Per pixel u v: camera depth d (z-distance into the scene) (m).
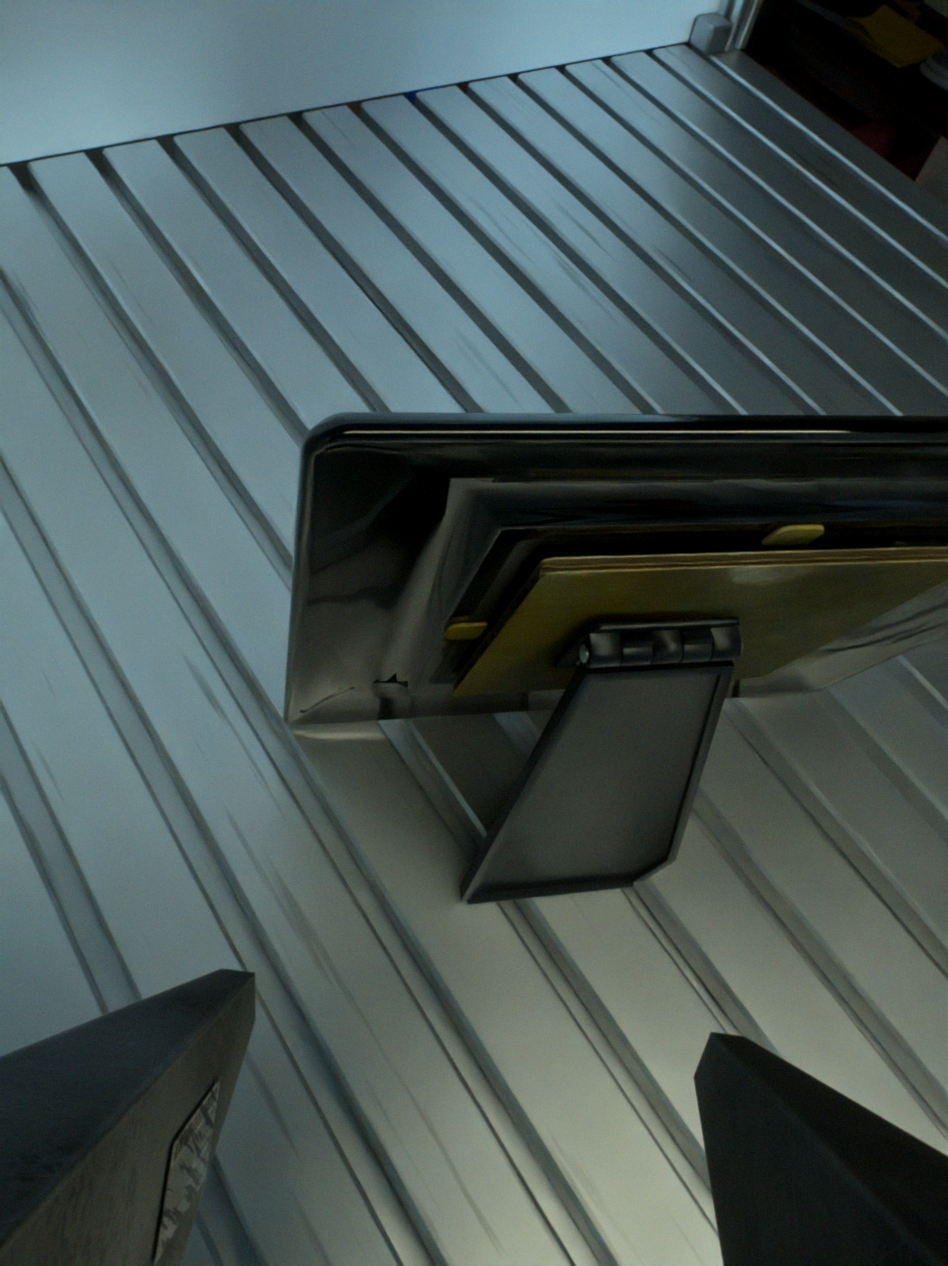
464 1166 0.262
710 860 0.325
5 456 0.372
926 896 0.330
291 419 0.419
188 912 0.288
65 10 0.436
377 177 0.516
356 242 0.482
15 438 0.378
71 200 0.465
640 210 0.539
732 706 0.366
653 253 0.518
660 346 0.485
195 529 0.367
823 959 0.317
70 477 0.372
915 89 1.721
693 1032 0.292
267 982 0.292
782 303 0.511
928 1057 0.299
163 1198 0.103
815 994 0.305
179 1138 0.106
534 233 0.511
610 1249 0.257
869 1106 0.288
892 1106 0.289
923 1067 0.298
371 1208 0.254
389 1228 0.262
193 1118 0.111
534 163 0.549
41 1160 0.073
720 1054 0.136
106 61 0.462
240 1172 0.253
